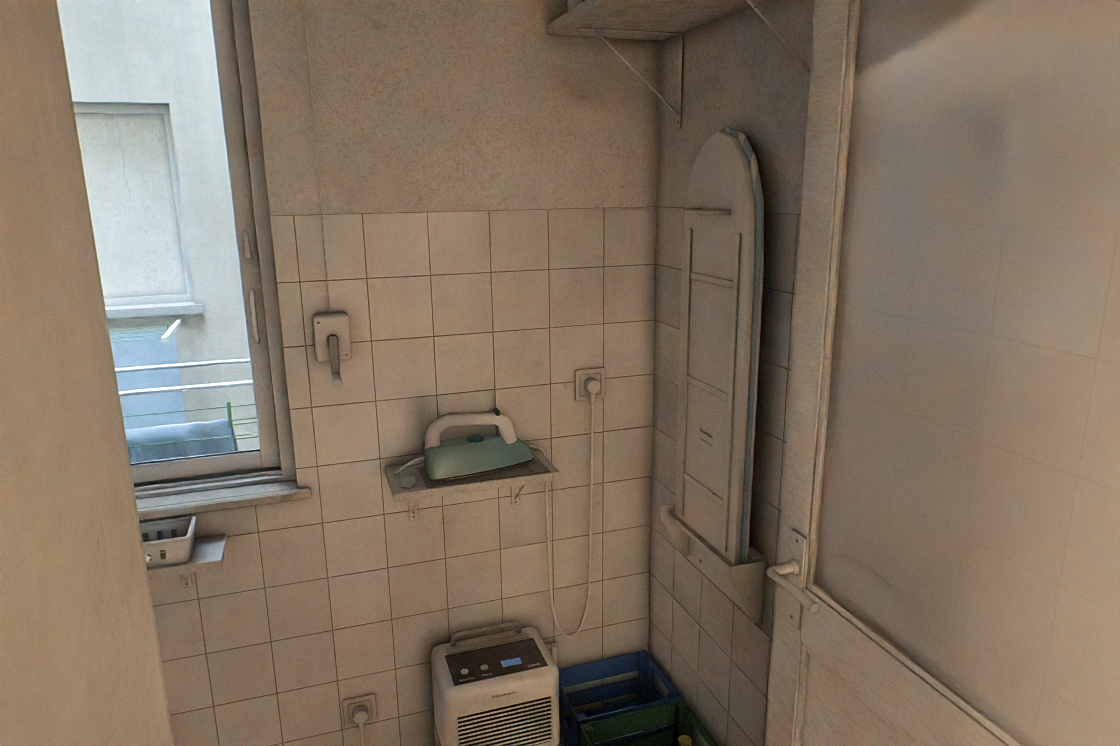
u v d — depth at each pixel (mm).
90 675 501
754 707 1731
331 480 1865
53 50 548
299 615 1918
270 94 1632
